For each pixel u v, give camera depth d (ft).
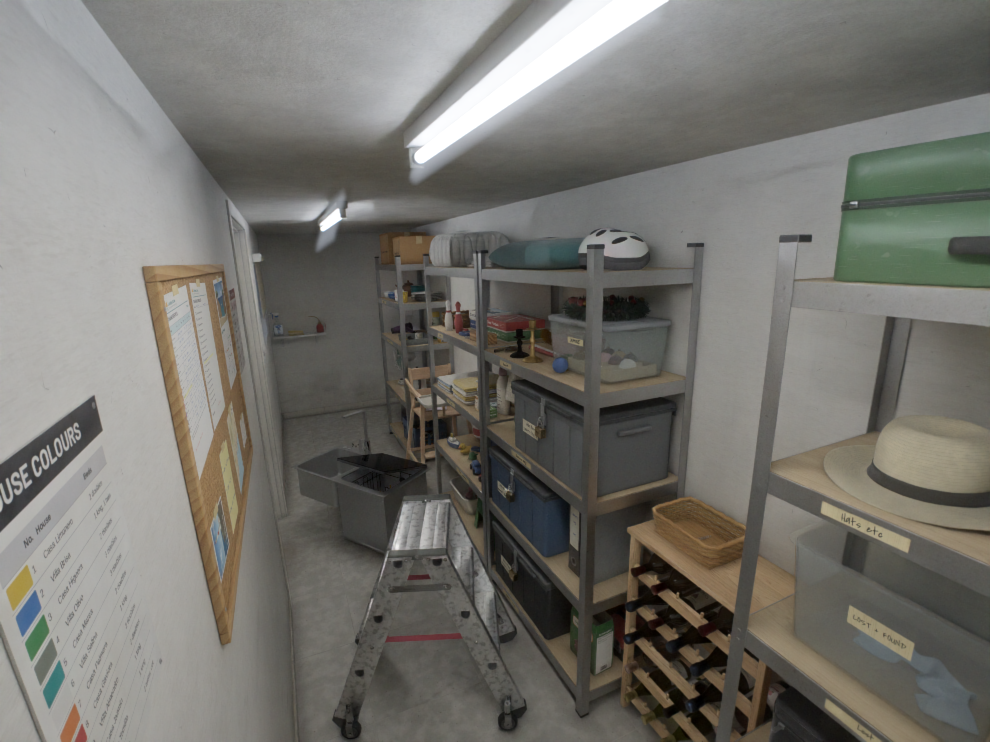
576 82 2.692
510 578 7.758
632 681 6.486
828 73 2.581
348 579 8.787
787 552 4.627
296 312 17.269
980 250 2.008
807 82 2.725
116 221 1.788
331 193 6.887
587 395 4.963
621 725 5.866
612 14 1.480
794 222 4.167
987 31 2.033
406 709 6.174
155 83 2.452
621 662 6.378
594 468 5.145
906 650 2.632
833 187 3.827
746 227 4.610
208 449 2.850
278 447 12.083
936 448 2.572
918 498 2.629
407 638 5.730
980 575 2.135
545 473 6.069
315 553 9.599
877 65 2.458
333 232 16.448
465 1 1.787
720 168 4.788
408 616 7.832
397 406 19.064
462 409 8.775
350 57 2.258
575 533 6.039
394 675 6.701
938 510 2.537
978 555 2.174
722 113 3.354
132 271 1.917
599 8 1.634
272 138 3.693
